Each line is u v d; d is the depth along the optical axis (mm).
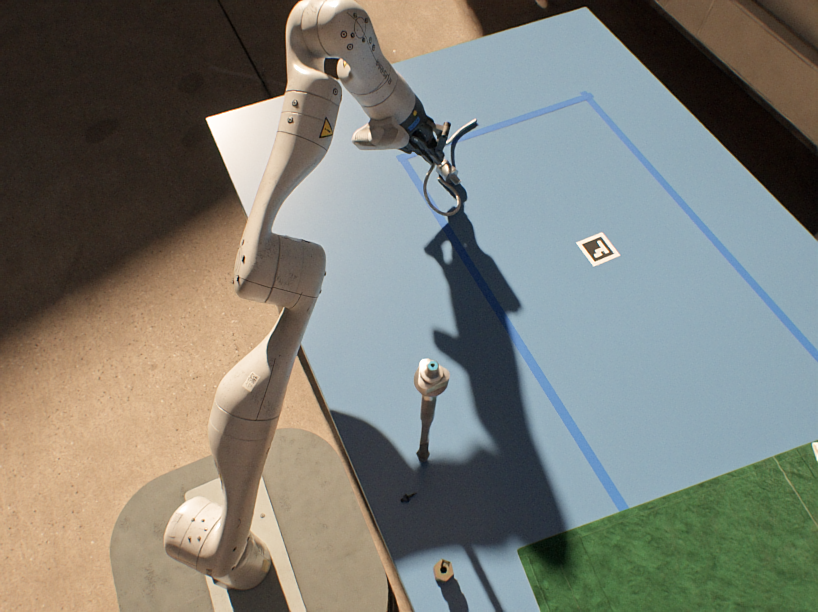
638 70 1258
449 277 988
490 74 1242
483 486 819
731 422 872
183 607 1118
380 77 831
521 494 814
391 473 825
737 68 1694
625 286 987
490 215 1055
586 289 982
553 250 1020
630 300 973
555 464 836
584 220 1054
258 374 803
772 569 771
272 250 753
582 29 1323
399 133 869
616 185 1096
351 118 1169
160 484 1230
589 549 779
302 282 768
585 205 1071
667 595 753
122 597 1124
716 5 1679
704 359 922
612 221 1054
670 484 825
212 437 825
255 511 1197
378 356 914
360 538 1185
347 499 1222
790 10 1544
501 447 847
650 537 788
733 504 811
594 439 855
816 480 830
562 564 769
